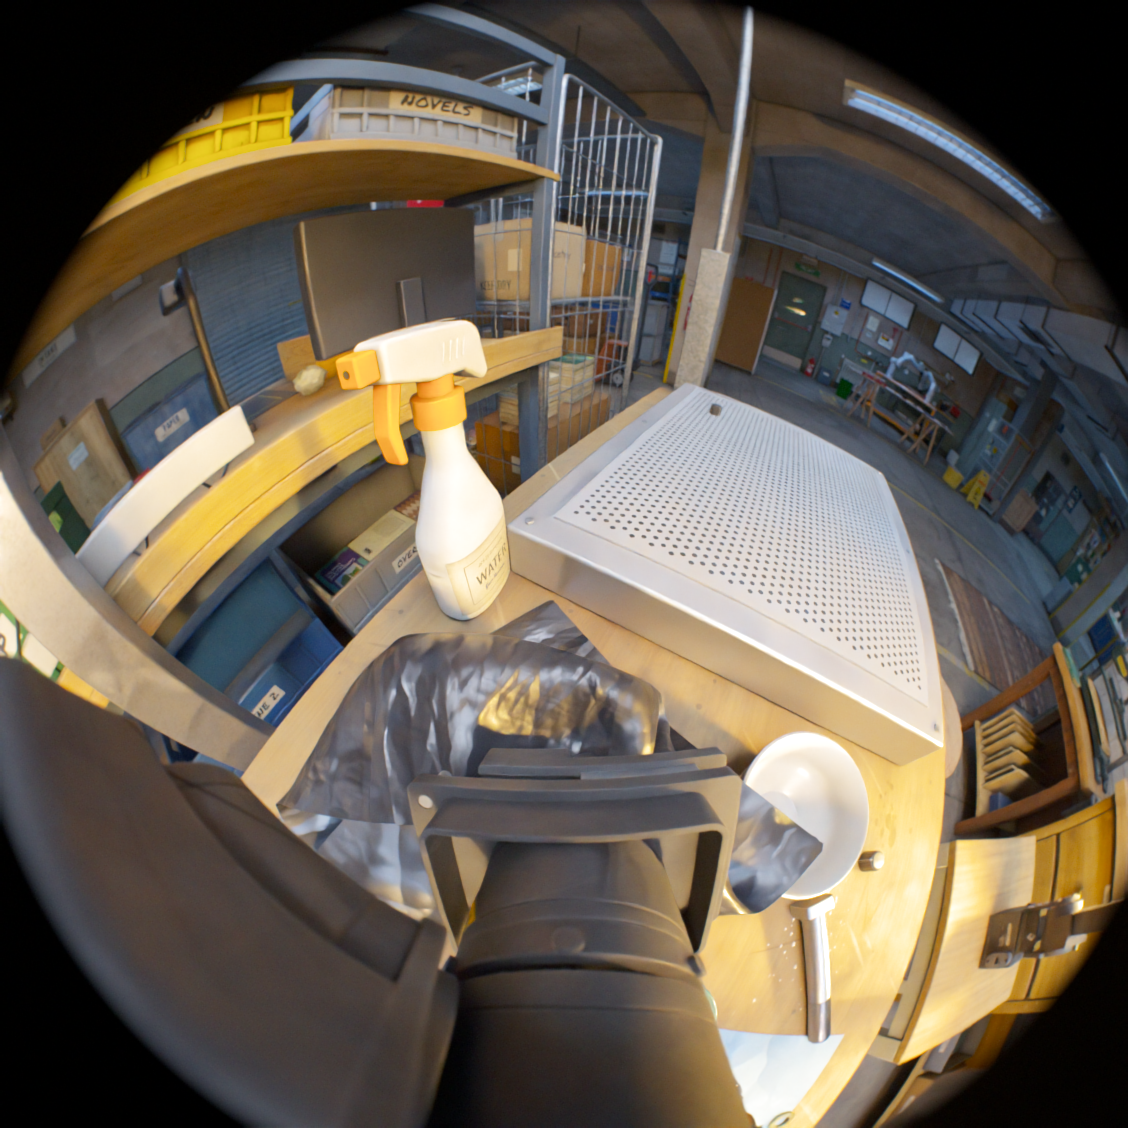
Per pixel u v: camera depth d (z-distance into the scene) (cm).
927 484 287.1
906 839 17.5
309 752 20.5
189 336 119.6
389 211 27.8
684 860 9.2
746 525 30.4
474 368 17.4
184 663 57.4
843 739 24.0
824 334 457.5
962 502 294.2
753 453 40.5
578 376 124.7
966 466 340.7
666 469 35.0
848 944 12.9
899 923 12.6
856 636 23.4
